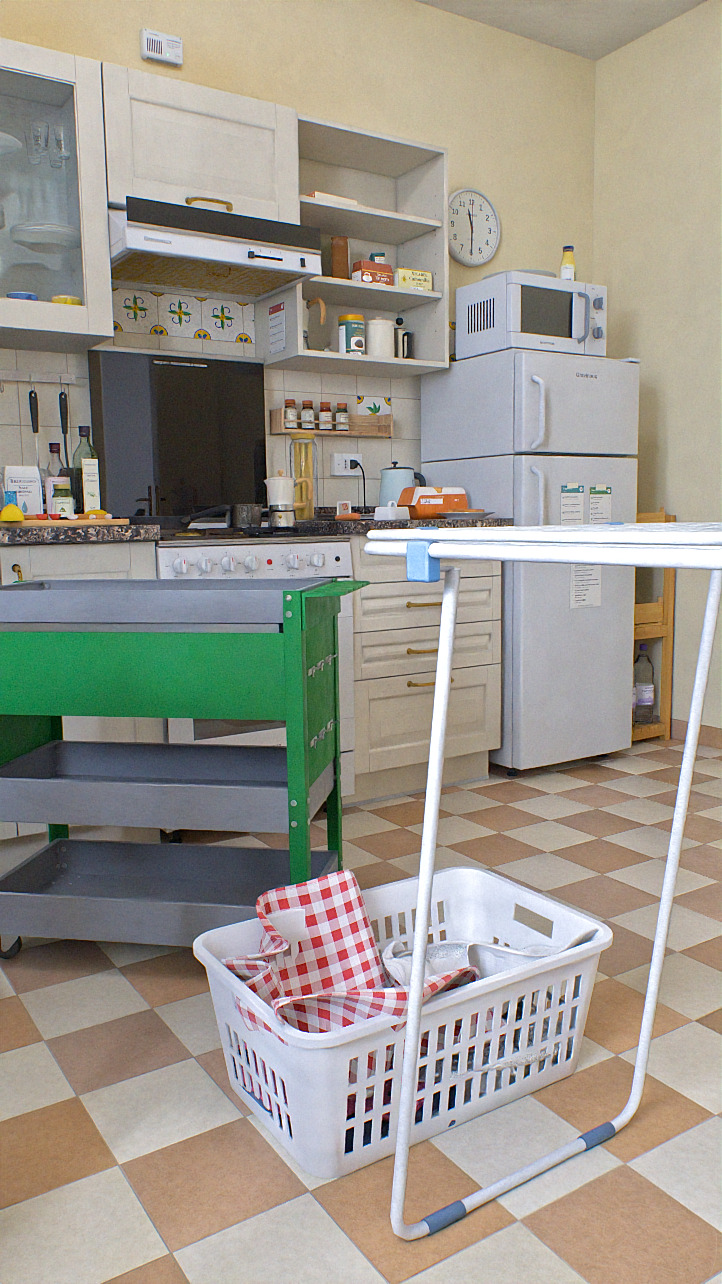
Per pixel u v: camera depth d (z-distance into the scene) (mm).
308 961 1664
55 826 2306
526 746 3297
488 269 3782
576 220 4000
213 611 1812
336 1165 1336
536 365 3141
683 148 3648
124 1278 1173
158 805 1884
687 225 3662
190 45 3057
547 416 3184
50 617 1871
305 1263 1192
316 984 1647
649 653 3993
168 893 2183
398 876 2466
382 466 3609
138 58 2975
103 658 1862
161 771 2239
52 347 2842
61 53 2541
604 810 2987
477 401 3323
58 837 2313
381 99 3447
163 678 1847
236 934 1605
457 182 3660
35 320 2576
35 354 2900
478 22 3636
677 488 3804
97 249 2643
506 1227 1249
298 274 2890
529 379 3134
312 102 3304
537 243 3901
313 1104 1305
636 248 3873
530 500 3190
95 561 2478
